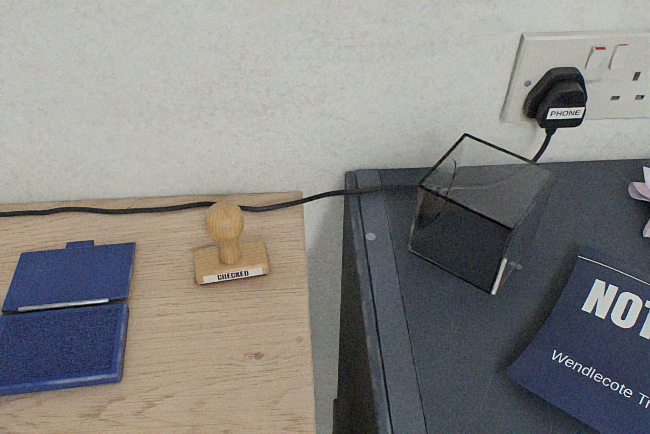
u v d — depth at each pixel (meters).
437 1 0.477
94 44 0.485
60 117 0.533
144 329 0.495
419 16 0.486
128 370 0.470
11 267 0.539
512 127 0.573
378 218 0.540
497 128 0.572
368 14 0.482
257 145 0.569
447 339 0.455
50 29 0.474
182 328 0.496
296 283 0.528
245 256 0.526
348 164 0.593
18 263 0.534
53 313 0.491
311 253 0.684
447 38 0.501
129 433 0.435
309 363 0.475
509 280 0.493
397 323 0.464
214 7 0.469
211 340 0.488
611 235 0.527
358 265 0.504
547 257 0.510
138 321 0.501
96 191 0.598
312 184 0.609
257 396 0.455
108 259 0.536
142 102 0.527
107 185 0.593
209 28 0.482
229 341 0.488
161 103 0.529
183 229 0.571
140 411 0.447
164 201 0.596
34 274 0.523
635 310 0.448
